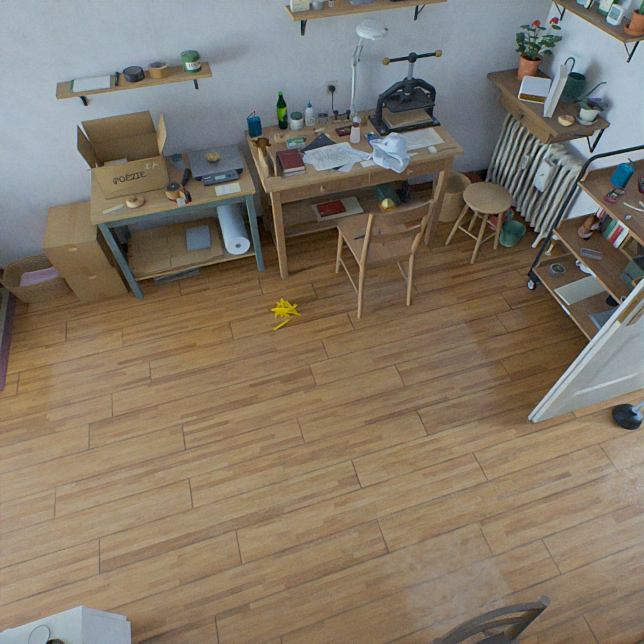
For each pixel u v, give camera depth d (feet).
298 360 8.851
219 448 7.778
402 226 9.002
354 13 7.708
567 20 8.966
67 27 7.129
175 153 9.253
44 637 4.890
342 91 9.306
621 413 7.932
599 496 7.251
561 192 9.453
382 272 10.265
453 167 11.820
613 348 6.226
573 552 6.762
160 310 9.637
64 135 8.346
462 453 7.695
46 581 6.578
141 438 7.898
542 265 9.450
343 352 8.957
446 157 8.742
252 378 8.612
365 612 6.321
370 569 6.643
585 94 8.980
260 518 7.083
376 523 7.028
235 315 9.540
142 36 7.522
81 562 6.725
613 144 8.648
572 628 6.193
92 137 8.201
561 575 6.580
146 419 8.115
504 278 10.129
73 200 9.372
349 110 9.213
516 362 8.790
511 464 7.575
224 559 6.737
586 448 7.735
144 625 6.247
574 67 9.075
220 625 6.240
